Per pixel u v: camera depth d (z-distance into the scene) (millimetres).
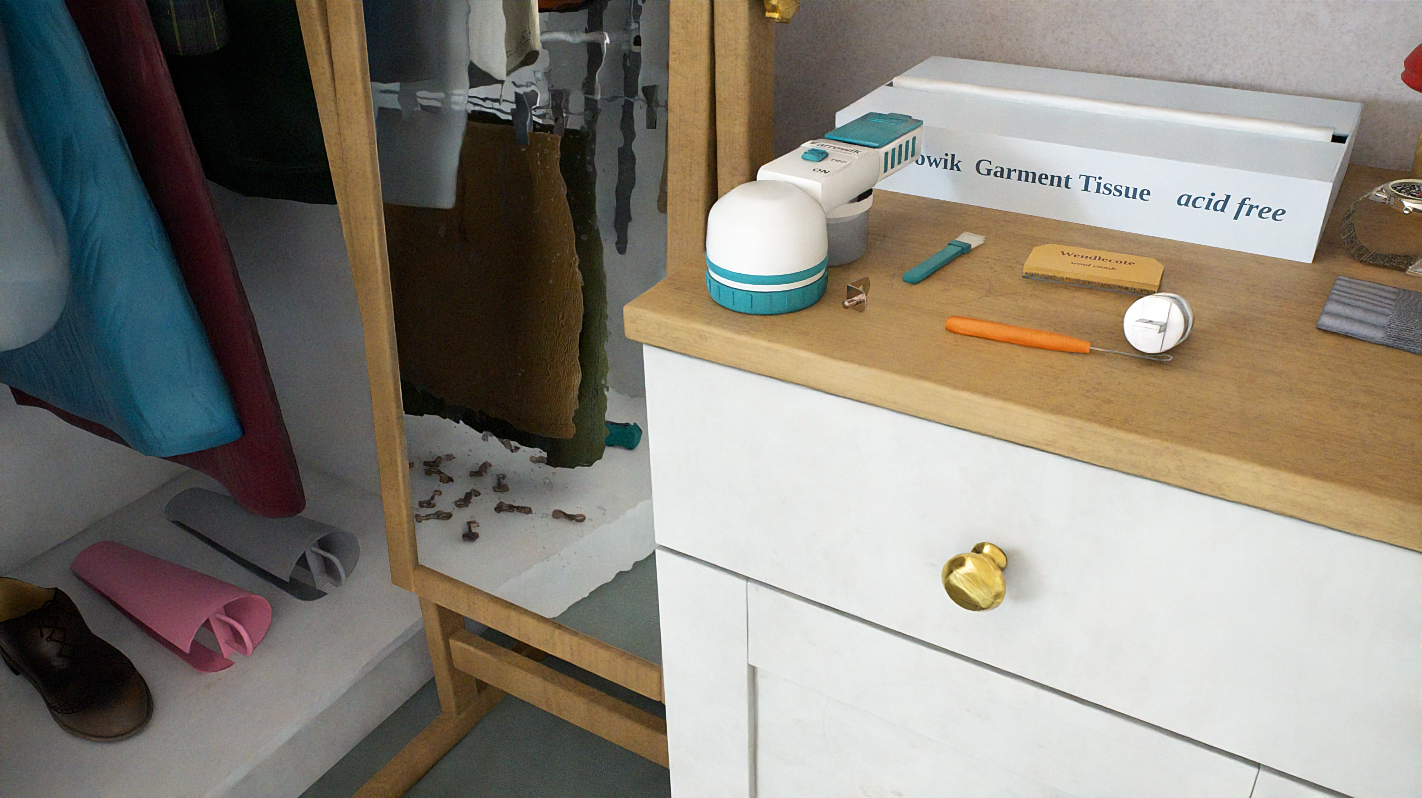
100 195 1005
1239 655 551
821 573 675
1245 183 675
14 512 1538
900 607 654
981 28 950
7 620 1301
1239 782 585
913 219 754
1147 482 535
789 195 623
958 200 777
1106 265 662
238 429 1149
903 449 601
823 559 669
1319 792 563
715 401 657
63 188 1002
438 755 1416
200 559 1565
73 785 1229
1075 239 717
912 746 714
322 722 1385
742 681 761
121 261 1034
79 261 1034
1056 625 601
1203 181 687
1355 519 483
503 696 1509
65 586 1523
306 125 1231
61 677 1288
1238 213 685
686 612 759
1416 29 792
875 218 757
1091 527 562
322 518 1639
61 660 1297
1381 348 583
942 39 972
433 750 1404
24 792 1223
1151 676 584
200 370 1101
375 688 1454
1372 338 586
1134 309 567
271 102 1247
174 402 1101
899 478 612
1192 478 514
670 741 837
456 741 1442
